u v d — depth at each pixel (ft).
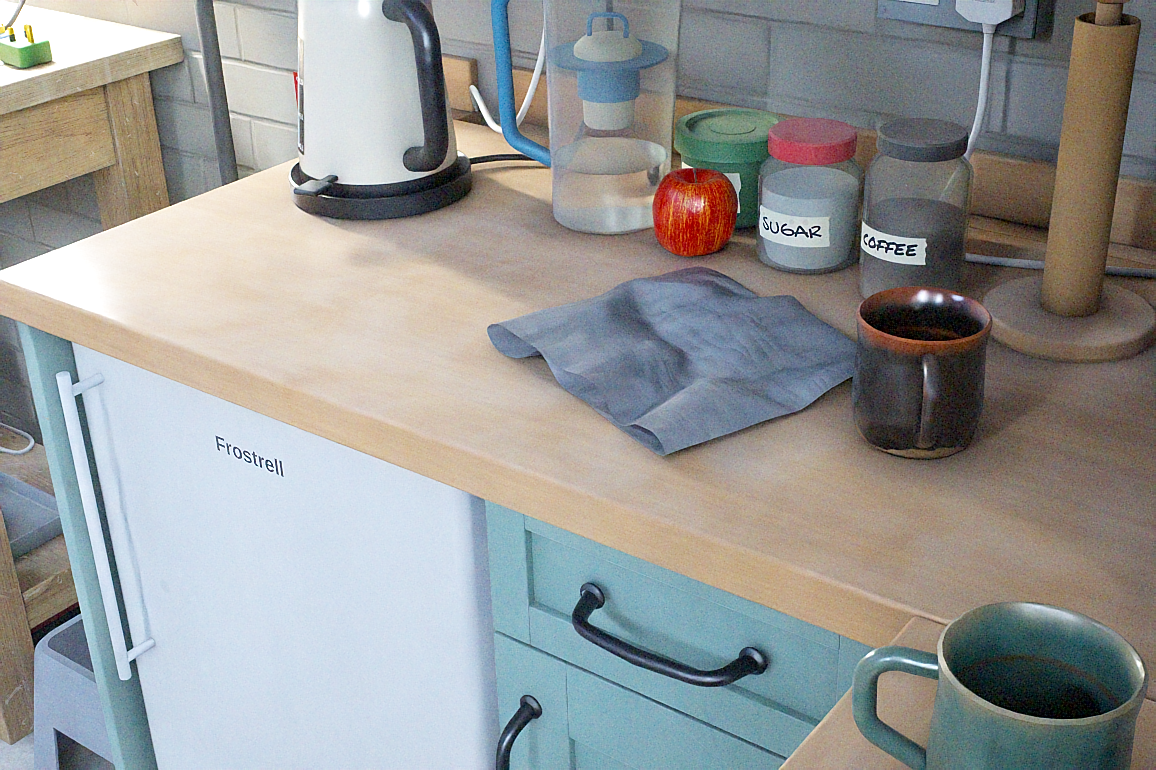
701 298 3.946
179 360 3.948
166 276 4.337
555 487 3.270
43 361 4.551
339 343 3.908
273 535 4.304
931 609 2.814
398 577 4.022
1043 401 3.529
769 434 3.422
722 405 3.450
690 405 3.437
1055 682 2.359
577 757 3.829
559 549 3.560
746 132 4.509
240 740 4.888
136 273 4.362
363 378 3.725
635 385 3.575
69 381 4.416
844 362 3.610
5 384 8.782
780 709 3.303
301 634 4.419
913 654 2.255
